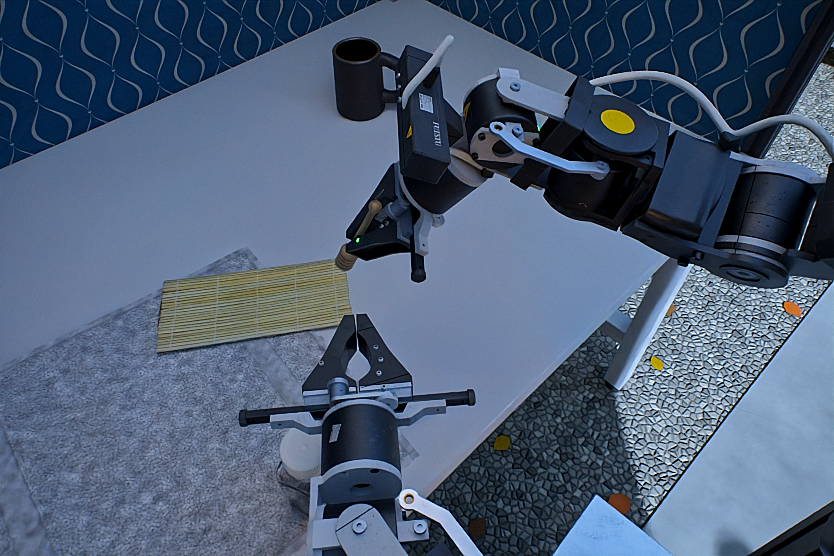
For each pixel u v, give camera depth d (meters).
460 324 0.785
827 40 0.804
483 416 0.703
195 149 1.005
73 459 0.666
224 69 1.148
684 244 0.459
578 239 0.882
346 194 0.939
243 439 0.680
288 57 1.182
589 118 0.446
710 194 0.445
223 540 0.613
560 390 1.530
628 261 0.856
